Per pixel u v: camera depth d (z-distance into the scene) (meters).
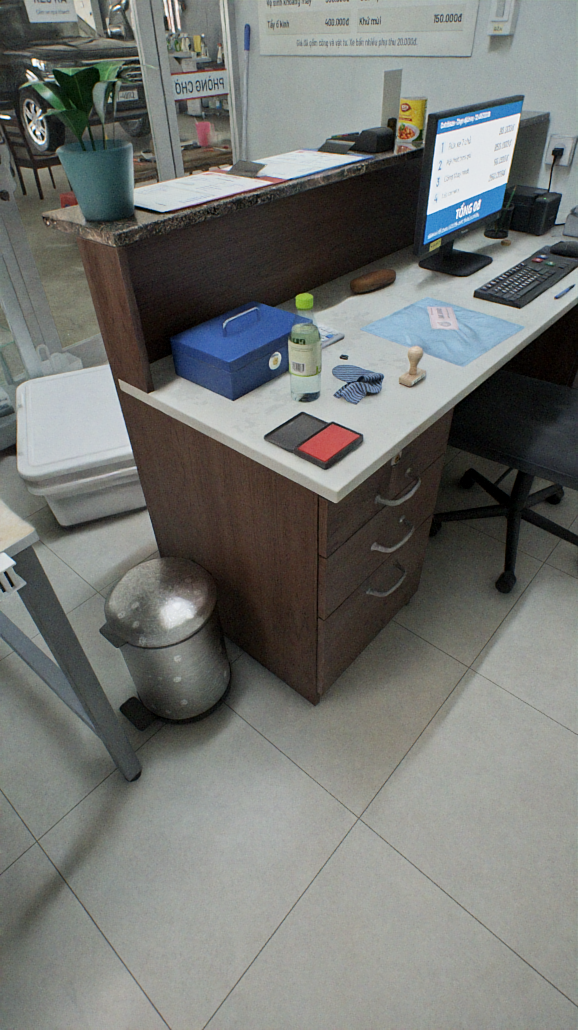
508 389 1.671
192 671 1.250
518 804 1.212
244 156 2.852
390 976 0.998
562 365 1.970
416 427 1.022
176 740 1.351
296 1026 0.951
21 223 2.288
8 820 1.220
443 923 1.055
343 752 1.316
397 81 1.551
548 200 1.800
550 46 1.874
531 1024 0.942
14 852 1.171
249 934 1.052
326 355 1.246
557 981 0.984
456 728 1.350
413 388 1.125
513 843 1.154
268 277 1.406
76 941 1.051
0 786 1.276
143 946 1.043
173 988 0.995
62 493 1.785
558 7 1.808
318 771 1.284
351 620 1.269
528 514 1.756
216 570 1.374
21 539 0.747
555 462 1.395
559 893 1.084
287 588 1.173
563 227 1.949
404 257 1.741
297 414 1.048
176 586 1.219
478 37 1.998
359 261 1.665
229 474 1.088
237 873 1.131
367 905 1.081
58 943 1.050
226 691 1.422
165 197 1.095
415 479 1.115
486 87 2.063
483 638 1.544
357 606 1.258
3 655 1.549
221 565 1.338
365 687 1.444
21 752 1.337
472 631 1.563
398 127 1.536
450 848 1.152
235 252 1.289
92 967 1.021
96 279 1.041
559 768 1.268
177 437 1.151
